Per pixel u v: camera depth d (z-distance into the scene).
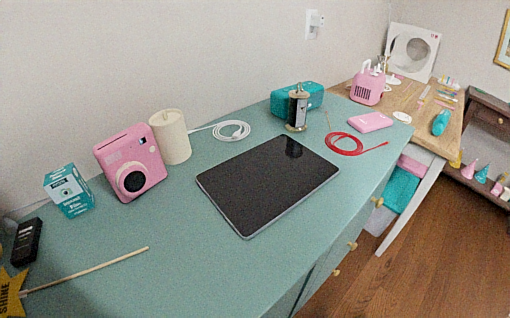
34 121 0.295
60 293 0.217
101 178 0.419
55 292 0.216
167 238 0.315
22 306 0.180
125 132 0.339
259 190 0.386
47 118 0.314
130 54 0.386
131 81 0.415
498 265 0.860
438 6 1.082
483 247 0.988
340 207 0.361
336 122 0.592
